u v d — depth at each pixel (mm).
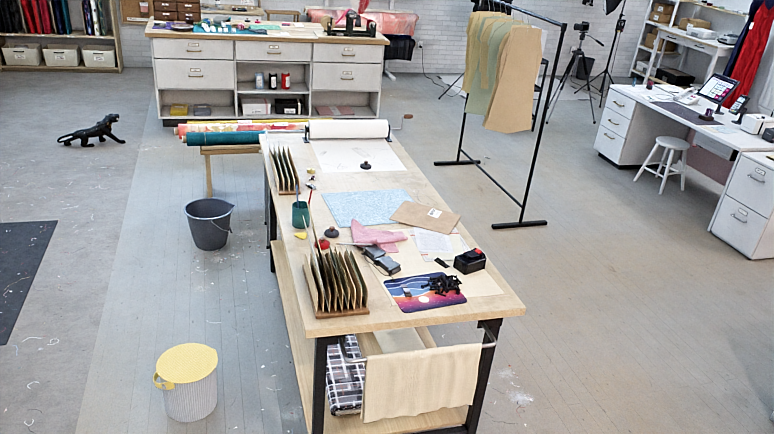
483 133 6514
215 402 2751
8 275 3486
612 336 3501
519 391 3025
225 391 2845
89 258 3723
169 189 4655
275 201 2674
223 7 7144
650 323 3651
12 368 2852
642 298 3890
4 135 5291
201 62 5559
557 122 7113
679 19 9024
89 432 2566
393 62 8465
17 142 5183
